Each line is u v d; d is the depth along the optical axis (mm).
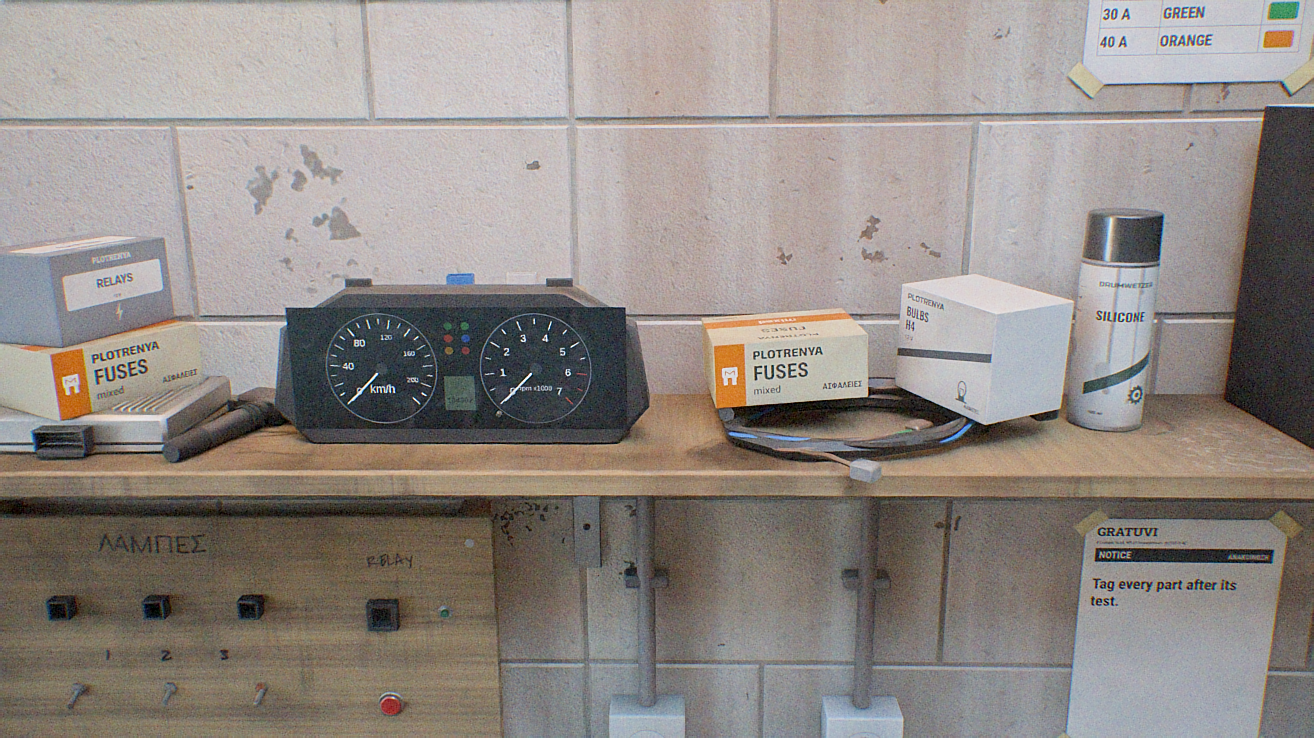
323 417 943
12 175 1064
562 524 1146
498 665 1136
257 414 981
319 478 881
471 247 1071
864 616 1132
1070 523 1131
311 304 1090
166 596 1118
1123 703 1181
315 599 1120
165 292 1014
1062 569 1145
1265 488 863
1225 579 1140
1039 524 1133
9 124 1054
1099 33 1002
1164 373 1087
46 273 894
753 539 1145
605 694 1198
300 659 1139
